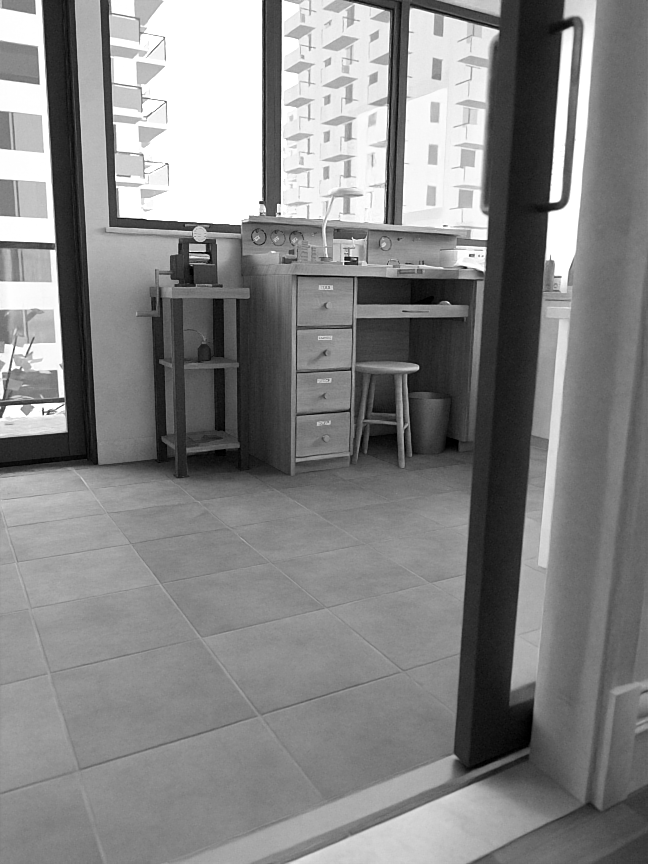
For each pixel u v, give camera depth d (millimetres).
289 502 2605
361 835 1014
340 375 2998
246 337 2952
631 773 1100
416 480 2931
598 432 997
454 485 2864
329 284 2887
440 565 2027
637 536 995
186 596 1800
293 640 1583
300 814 1052
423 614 1719
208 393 3315
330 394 2992
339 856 974
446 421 3405
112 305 3019
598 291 976
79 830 1016
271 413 3092
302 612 1721
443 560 2065
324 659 1503
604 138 944
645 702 1084
